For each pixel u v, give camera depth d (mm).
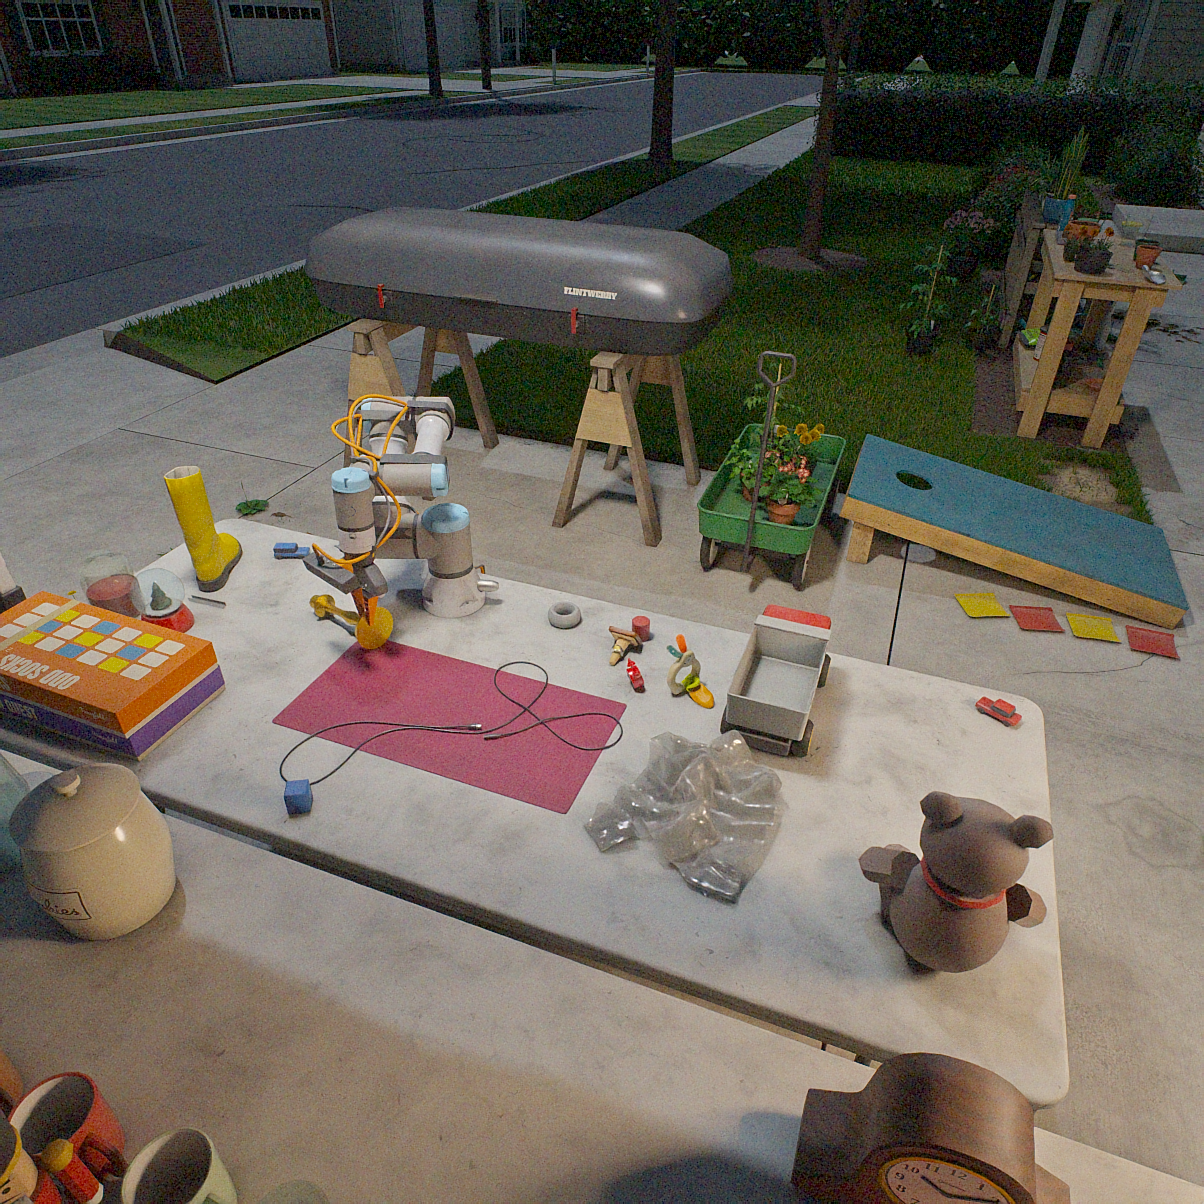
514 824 1271
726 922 1138
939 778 1365
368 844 1235
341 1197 864
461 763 1371
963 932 994
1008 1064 988
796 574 3078
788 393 4701
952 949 1005
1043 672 2787
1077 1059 1735
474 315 3192
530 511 3645
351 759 1376
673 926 1131
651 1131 921
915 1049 1000
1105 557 3125
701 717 1475
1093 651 2887
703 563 3207
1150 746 2505
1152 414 4713
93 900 1036
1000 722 1478
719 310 3249
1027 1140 765
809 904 1164
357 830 1256
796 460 3308
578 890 1176
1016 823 942
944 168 12600
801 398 4712
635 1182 880
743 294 6483
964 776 1369
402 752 1389
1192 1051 1753
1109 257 3848
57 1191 730
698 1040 1005
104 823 1020
